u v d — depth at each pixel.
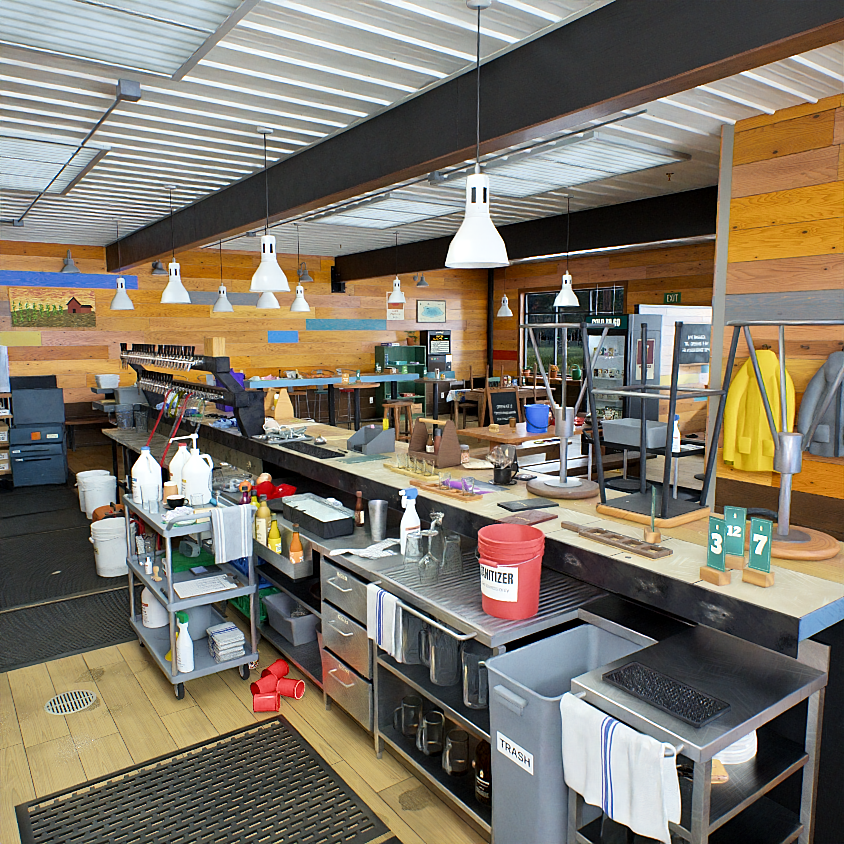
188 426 5.813
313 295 12.874
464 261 2.838
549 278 13.963
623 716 1.769
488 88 3.439
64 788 2.712
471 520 2.793
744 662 2.002
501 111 3.377
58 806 2.602
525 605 2.304
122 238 9.759
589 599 2.478
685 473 8.654
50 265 10.332
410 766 2.841
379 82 3.734
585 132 5.011
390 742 2.788
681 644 2.119
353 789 2.699
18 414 8.226
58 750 2.959
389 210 7.947
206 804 2.601
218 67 3.500
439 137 3.786
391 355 13.998
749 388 4.689
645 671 1.942
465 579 2.683
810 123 4.360
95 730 3.107
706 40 2.492
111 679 3.564
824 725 2.143
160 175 5.928
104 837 2.432
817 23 2.187
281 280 4.668
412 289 14.145
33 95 3.951
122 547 5.038
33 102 4.067
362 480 3.489
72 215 7.955
